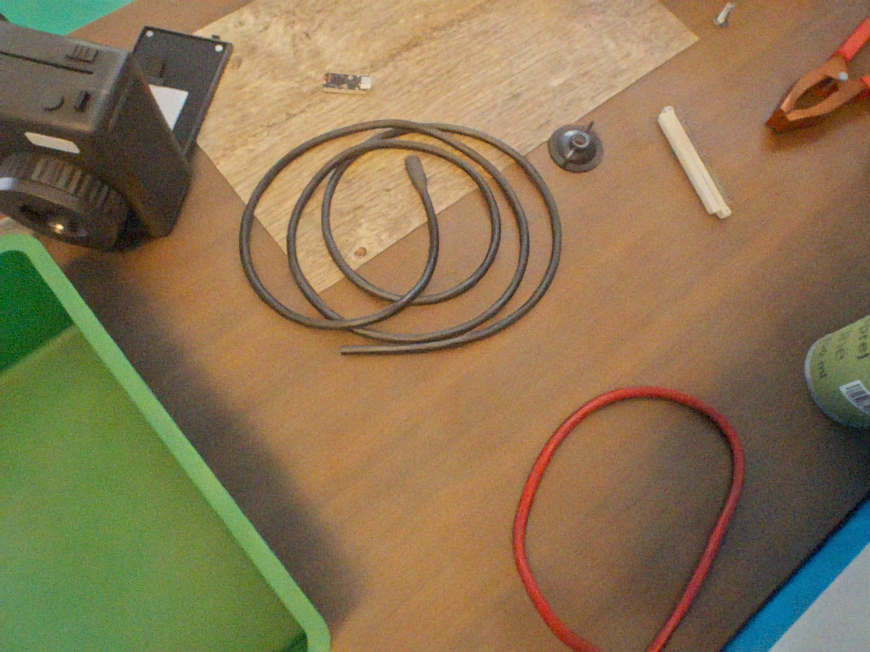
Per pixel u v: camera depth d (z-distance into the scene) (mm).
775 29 525
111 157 335
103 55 326
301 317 408
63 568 354
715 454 407
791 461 409
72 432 378
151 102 357
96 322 313
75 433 378
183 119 448
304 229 434
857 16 536
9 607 346
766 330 437
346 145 458
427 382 408
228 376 400
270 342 409
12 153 348
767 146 486
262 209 437
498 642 363
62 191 339
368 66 481
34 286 352
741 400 419
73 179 343
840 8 537
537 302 427
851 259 460
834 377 400
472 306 427
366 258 431
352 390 403
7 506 362
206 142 450
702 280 445
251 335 409
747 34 521
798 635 112
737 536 391
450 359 414
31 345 386
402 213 444
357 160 454
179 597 354
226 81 468
